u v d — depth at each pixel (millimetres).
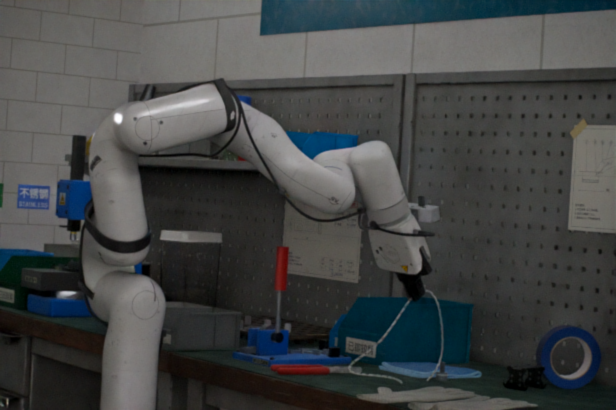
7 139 8870
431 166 3128
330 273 3337
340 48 3396
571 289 2747
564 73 2773
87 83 9217
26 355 3330
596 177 2707
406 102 3134
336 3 3412
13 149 8901
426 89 3101
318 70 3460
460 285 2993
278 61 3591
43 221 9065
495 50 2984
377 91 3231
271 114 3551
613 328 2659
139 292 2299
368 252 3234
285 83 3495
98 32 9248
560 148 2785
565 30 2829
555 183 2792
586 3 2785
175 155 2365
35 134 8995
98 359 3081
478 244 2956
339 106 3337
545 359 2573
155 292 2314
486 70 3003
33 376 3341
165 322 2931
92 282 2401
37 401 3351
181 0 3965
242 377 2593
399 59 3226
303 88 3450
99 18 9246
